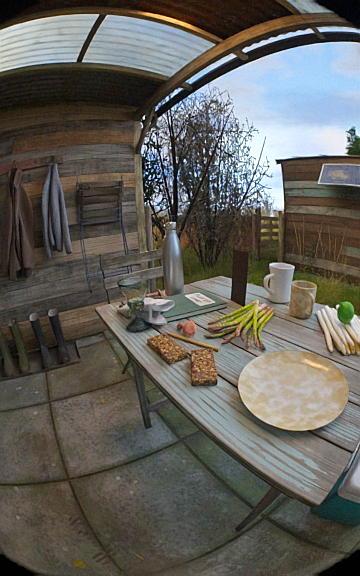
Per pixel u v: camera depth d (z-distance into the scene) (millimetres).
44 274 1562
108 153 1576
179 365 417
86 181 1557
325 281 2814
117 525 392
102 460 737
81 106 1276
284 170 2929
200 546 297
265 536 283
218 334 507
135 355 455
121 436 899
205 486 608
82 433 887
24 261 1302
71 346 1745
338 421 211
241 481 605
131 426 971
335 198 2331
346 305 417
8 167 1121
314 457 170
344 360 344
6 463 529
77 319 1807
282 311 614
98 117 1404
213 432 255
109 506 486
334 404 238
